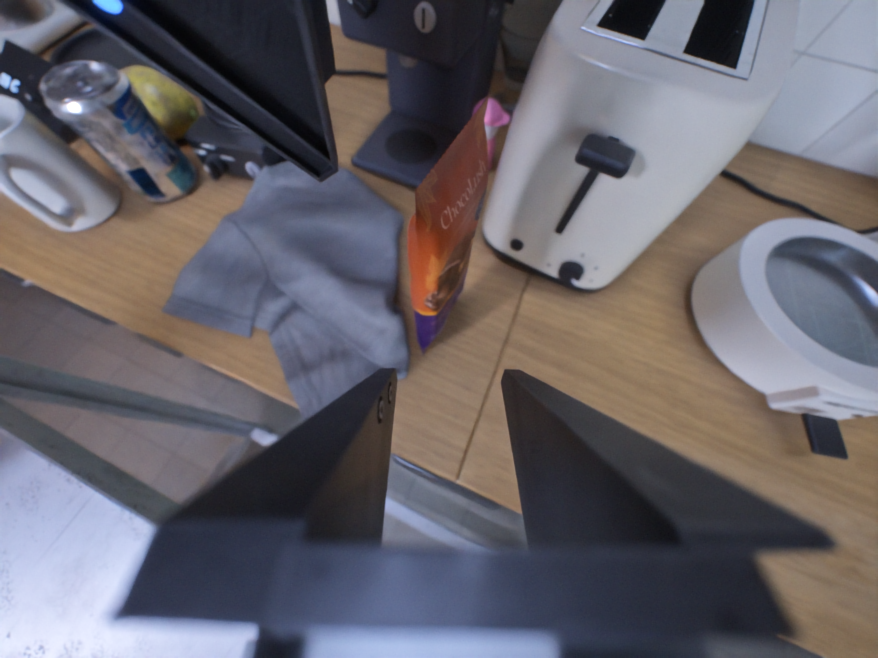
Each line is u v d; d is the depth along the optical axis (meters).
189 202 0.377
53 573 0.206
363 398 0.090
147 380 1.181
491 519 1.038
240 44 0.077
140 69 0.364
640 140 0.201
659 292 0.349
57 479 0.228
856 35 0.346
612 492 0.053
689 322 0.335
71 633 0.195
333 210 0.355
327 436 0.065
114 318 0.314
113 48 0.467
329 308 0.314
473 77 0.356
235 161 0.367
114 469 0.272
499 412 0.290
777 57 0.196
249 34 0.075
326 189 0.385
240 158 0.361
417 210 0.139
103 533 0.216
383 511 0.103
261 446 1.103
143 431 1.109
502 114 0.356
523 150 0.247
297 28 0.075
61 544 0.212
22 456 0.233
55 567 0.207
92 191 0.339
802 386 0.262
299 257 0.322
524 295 0.342
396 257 0.340
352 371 0.294
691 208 0.402
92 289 0.326
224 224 0.350
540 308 0.336
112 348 1.226
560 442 0.074
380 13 0.271
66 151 0.316
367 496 0.077
